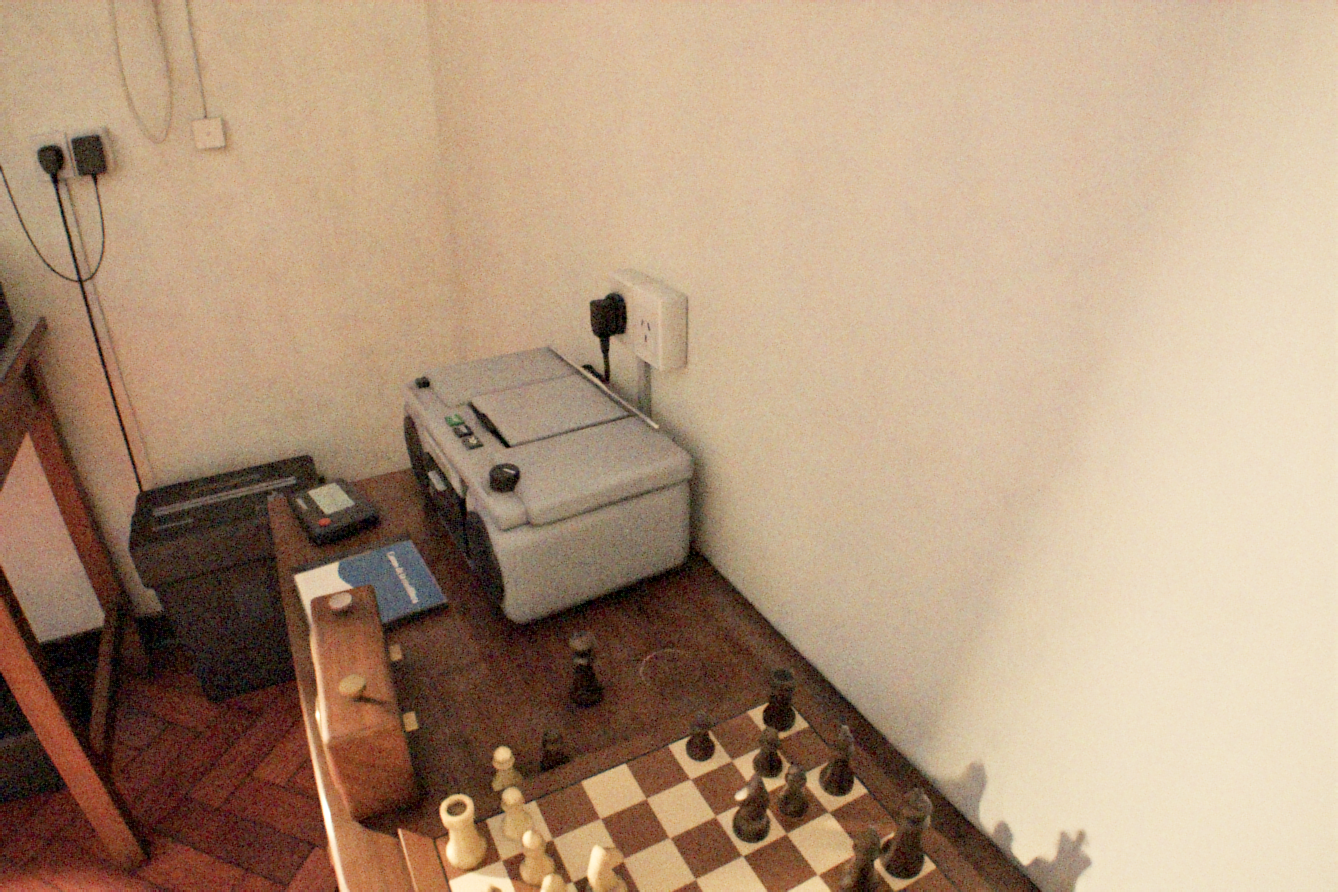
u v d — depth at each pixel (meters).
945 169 0.437
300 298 1.438
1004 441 0.447
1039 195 0.388
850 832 0.517
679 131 0.681
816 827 0.521
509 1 0.968
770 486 0.685
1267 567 0.326
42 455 1.237
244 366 1.436
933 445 0.498
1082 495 0.408
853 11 0.467
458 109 1.279
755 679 0.666
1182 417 0.348
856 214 0.511
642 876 0.488
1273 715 0.334
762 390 0.660
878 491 0.557
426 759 0.586
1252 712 0.344
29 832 1.128
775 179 0.578
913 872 0.482
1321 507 0.300
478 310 1.461
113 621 1.353
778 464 0.665
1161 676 0.386
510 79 1.027
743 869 0.493
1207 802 0.373
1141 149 0.334
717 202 0.654
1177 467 0.356
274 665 1.447
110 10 1.048
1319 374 0.290
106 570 1.371
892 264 0.493
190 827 1.174
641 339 0.776
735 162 0.618
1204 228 0.319
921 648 0.554
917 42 0.431
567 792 0.546
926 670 0.555
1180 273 0.333
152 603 1.523
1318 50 0.259
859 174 0.499
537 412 0.814
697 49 0.626
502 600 0.701
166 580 1.256
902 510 0.539
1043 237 0.392
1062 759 0.458
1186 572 0.363
